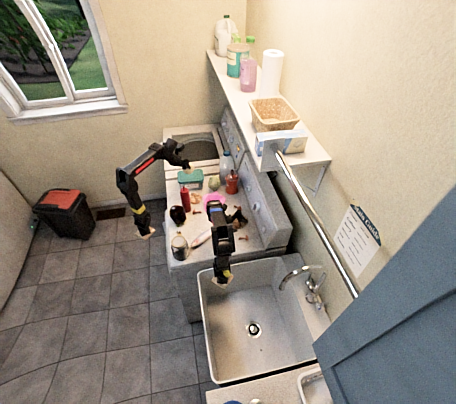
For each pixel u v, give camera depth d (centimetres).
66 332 193.5
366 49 74.6
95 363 179.7
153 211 280.8
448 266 26.2
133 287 221.1
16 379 176.5
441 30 55.0
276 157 86.3
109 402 165.0
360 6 74.3
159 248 248.4
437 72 55.6
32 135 211.4
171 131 225.5
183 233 149.9
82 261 237.3
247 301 158.2
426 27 57.4
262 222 147.2
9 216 221.2
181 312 207.2
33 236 255.1
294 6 112.2
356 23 76.7
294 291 131.7
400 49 63.3
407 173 67.4
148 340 192.1
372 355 42.1
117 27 171.3
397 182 71.4
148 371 177.4
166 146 135.9
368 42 73.3
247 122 121.1
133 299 213.8
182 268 138.7
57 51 184.3
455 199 24.5
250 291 162.6
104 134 226.2
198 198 166.3
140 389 169.7
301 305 126.3
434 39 56.0
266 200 145.8
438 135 57.0
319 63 101.1
